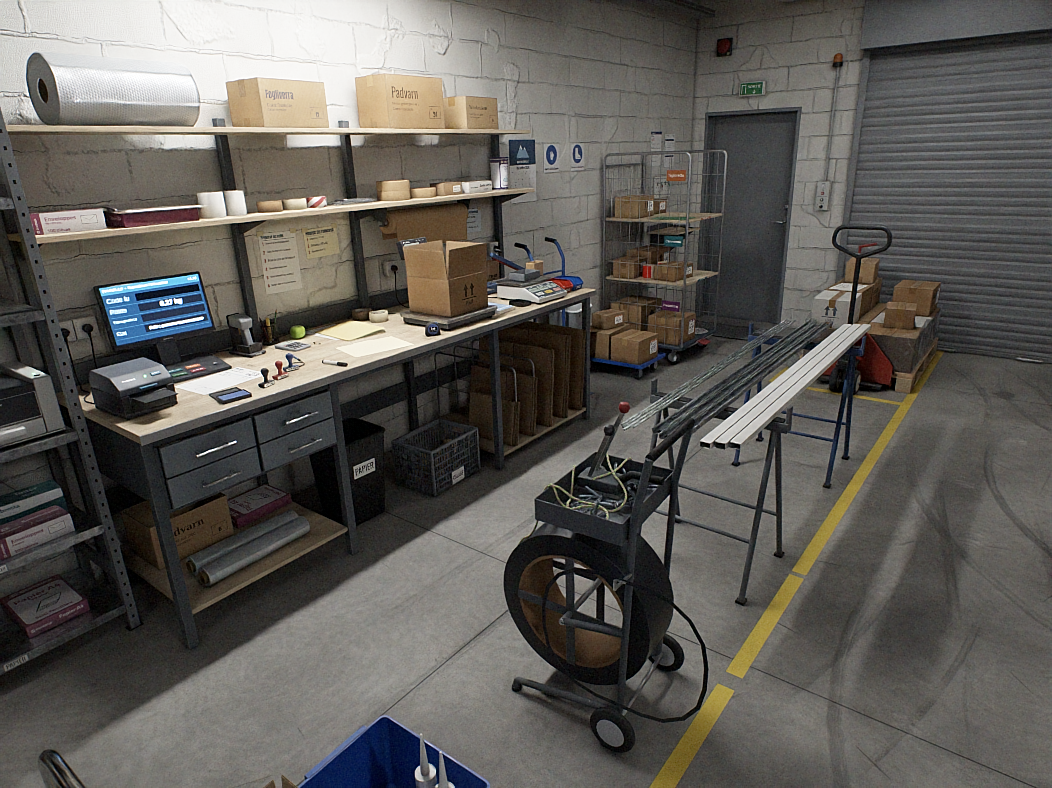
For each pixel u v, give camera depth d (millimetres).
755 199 6722
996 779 1933
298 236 3454
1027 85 5085
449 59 4045
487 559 3065
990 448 3992
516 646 2518
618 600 2014
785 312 6703
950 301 5763
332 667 2445
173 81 2556
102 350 2820
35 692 2375
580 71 5101
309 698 2307
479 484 3765
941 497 3465
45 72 2269
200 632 2651
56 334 2286
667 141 6381
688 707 2218
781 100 6176
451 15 3995
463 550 3141
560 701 2259
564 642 2269
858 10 5623
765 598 2738
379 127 3470
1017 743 2046
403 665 2443
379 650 2521
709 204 6991
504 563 3031
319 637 2601
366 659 2478
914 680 2297
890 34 5340
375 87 3406
